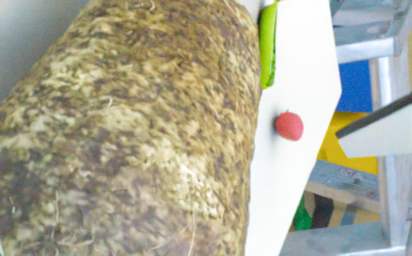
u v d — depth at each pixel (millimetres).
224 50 220
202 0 228
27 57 243
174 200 171
